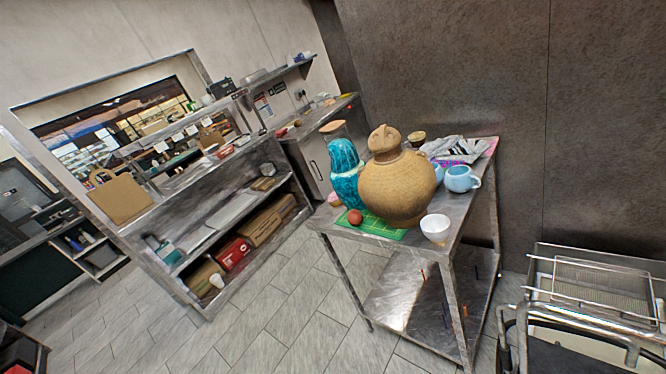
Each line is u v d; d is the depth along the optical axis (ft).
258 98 9.288
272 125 9.800
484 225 4.651
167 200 5.920
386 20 3.594
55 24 5.590
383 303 4.692
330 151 3.116
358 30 3.908
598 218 3.493
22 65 5.295
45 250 11.750
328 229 3.387
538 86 3.042
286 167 8.650
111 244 13.496
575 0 2.492
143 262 7.046
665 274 3.221
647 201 3.076
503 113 3.422
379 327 5.023
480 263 4.592
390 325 4.311
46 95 5.569
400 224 2.806
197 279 7.199
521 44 2.911
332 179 3.236
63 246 11.435
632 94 2.636
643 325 2.779
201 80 24.924
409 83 3.927
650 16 2.294
